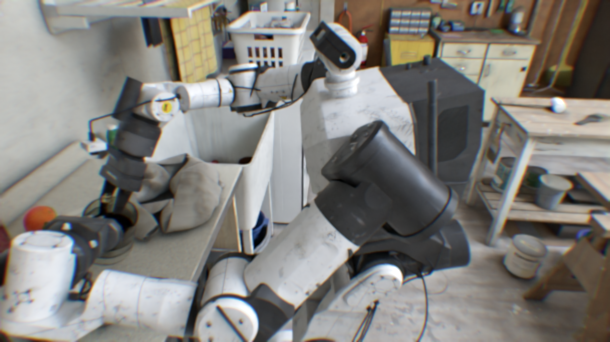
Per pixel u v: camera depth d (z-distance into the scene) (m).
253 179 1.402
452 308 1.795
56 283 0.458
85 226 0.581
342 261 0.462
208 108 1.845
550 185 2.147
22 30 1.034
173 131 1.725
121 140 0.760
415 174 0.432
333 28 0.592
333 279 0.867
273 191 2.194
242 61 1.874
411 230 0.446
